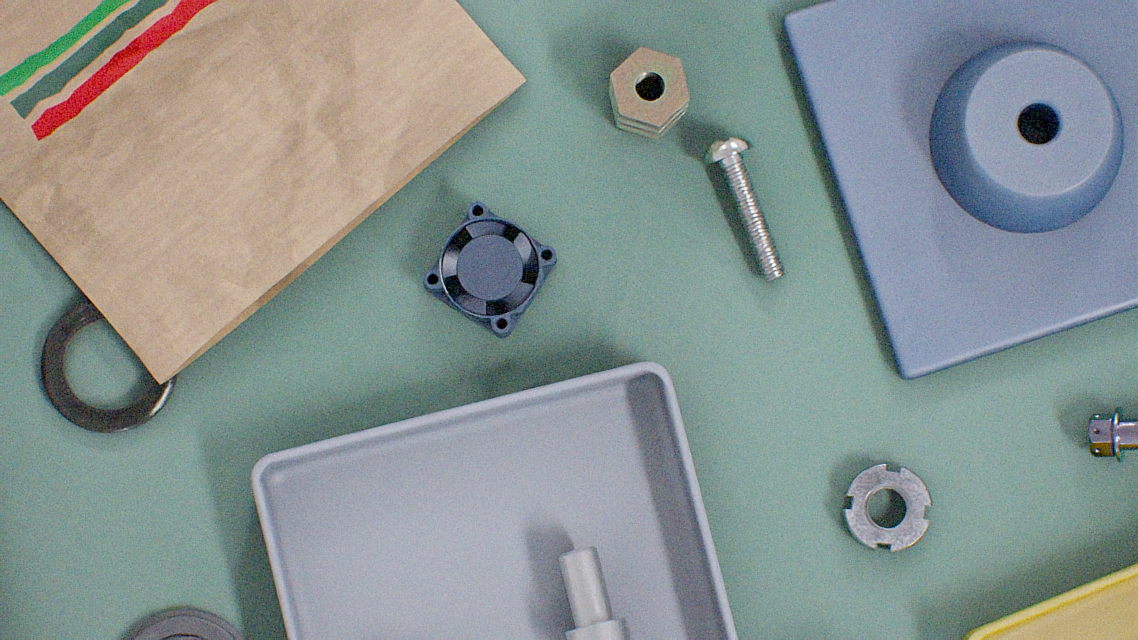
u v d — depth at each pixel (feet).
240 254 3.092
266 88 3.131
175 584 3.102
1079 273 3.112
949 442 3.119
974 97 3.052
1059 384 3.126
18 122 3.148
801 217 3.144
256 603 3.100
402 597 3.091
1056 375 3.127
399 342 3.130
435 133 3.113
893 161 3.124
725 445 3.119
